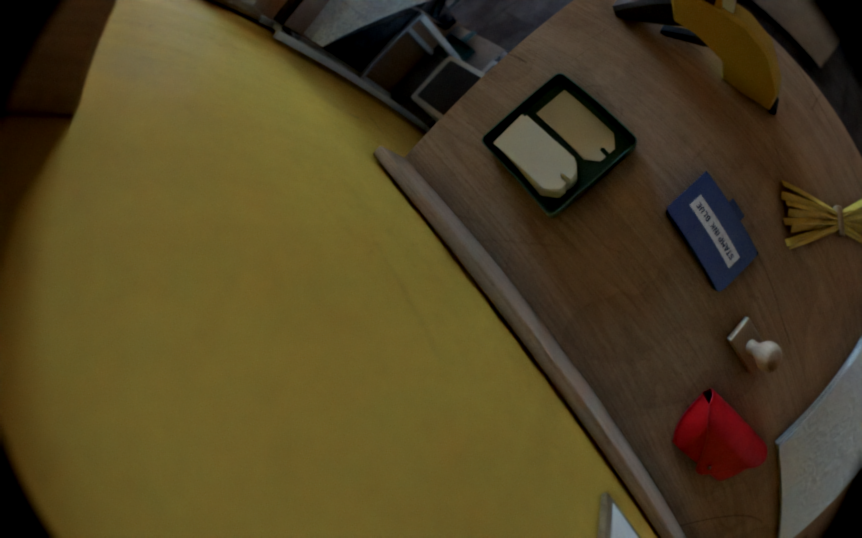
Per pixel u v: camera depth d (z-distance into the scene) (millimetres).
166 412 50
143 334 57
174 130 113
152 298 66
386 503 80
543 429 191
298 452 74
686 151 227
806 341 139
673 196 240
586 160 283
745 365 184
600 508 155
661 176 245
